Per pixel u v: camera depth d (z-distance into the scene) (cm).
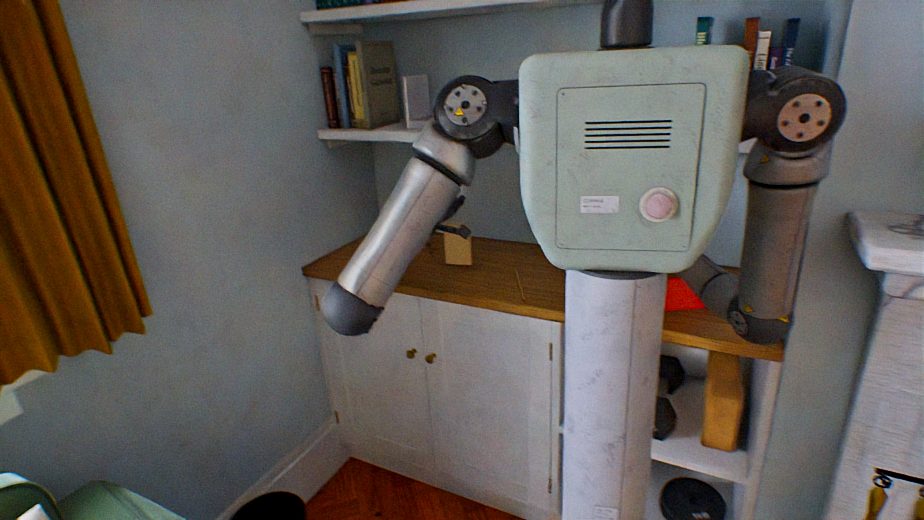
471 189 169.9
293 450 163.3
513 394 141.0
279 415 157.2
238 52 129.8
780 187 74.0
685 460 124.1
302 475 166.9
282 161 146.6
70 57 90.9
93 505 96.4
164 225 118.1
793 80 67.9
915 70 81.4
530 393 137.4
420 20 157.7
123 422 115.0
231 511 143.6
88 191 93.0
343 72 149.9
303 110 151.3
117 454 114.7
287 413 160.1
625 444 84.2
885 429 96.9
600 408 82.5
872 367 94.7
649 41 71.8
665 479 157.4
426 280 143.5
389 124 158.8
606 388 80.8
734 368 131.8
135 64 108.4
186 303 125.3
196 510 134.8
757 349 105.2
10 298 85.3
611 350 78.2
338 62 148.5
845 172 89.9
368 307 80.4
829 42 100.6
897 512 101.6
